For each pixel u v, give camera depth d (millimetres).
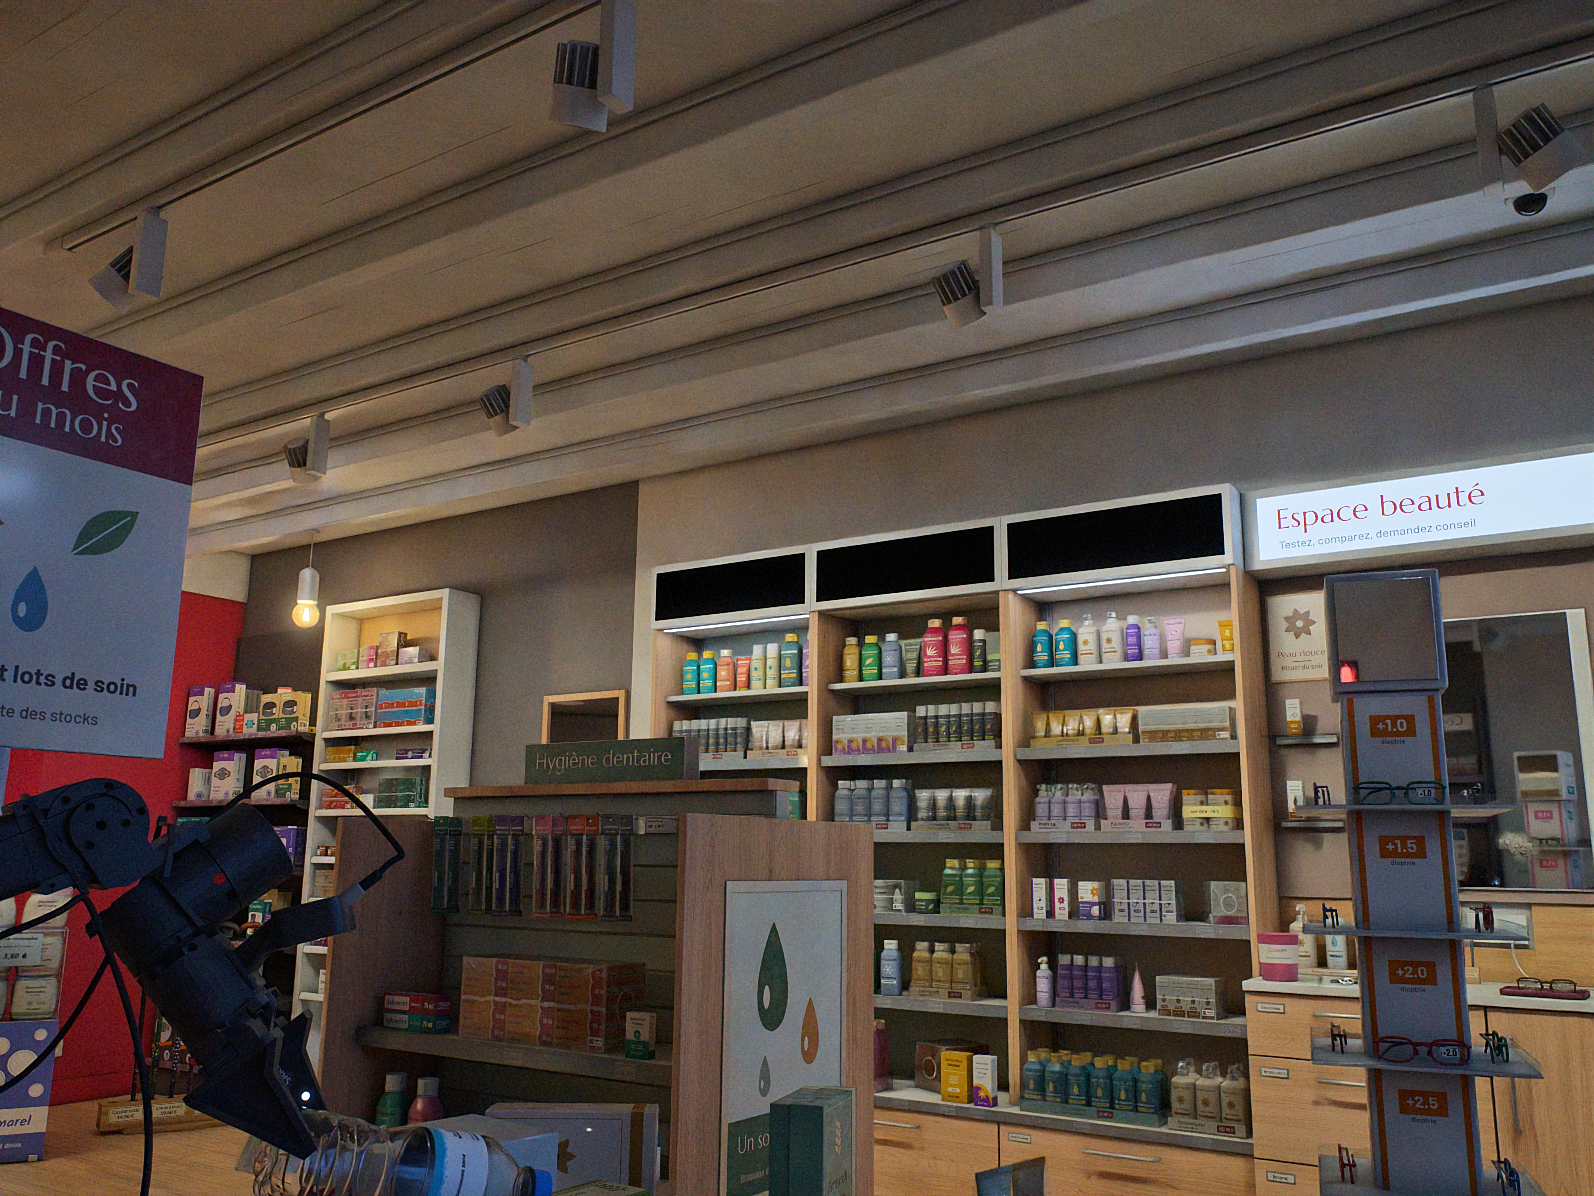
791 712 5181
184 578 7130
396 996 2980
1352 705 2141
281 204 3452
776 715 5219
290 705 6566
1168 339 4038
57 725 1186
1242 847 4131
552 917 2979
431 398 4893
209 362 4567
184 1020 818
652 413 5024
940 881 4693
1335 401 4239
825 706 4838
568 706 5886
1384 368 4171
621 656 5776
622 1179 1414
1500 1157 3224
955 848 4683
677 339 4308
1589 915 3604
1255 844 3888
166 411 1306
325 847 6403
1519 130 2501
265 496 6260
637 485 5902
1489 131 2548
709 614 5116
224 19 2692
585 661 5892
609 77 2280
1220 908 3929
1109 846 4370
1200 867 4192
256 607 7379
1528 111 2492
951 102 2949
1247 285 3854
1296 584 4184
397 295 4001
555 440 5364
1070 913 4188
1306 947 3894
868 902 2993
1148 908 4031
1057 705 4560
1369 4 2598
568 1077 2932
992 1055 4472
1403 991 2036
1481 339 4026
